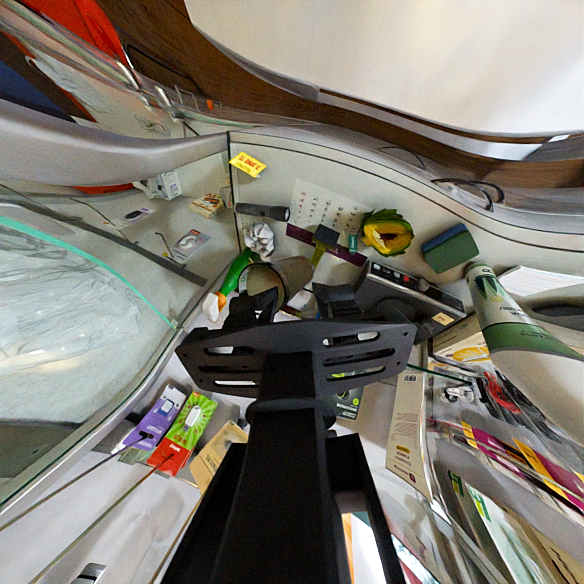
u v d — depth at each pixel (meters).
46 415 0.260
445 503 0.289
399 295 0.360
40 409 0.263
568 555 0.293
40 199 0.552
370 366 0.098
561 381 0.153
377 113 0.655
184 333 0.385
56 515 0.251
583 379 0.151
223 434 0.274
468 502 0.296
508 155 0.628
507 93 0.214
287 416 0.056
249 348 0.121
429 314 0.369
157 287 0.441
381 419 0.388
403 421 0.266
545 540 0.281
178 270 0.480
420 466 0.212
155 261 0.485
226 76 0.807
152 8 0.794
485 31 0.198
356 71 0.228
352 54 0.221
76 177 0.140
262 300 0.145
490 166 0.734
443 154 0.759
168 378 0.355
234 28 0.247
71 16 0.613
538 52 0.202
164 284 0.452
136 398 0.269
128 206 0.650
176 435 0.261
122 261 0.465
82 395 0.272
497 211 0.285
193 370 0.095
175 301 0.430
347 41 0.217
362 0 0.203
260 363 0.093
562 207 0.400
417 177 0.266
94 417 0.247
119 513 0.248
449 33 0.201
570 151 0.536
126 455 0.258
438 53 0.207
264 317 0.164
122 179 0.159
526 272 0.252
